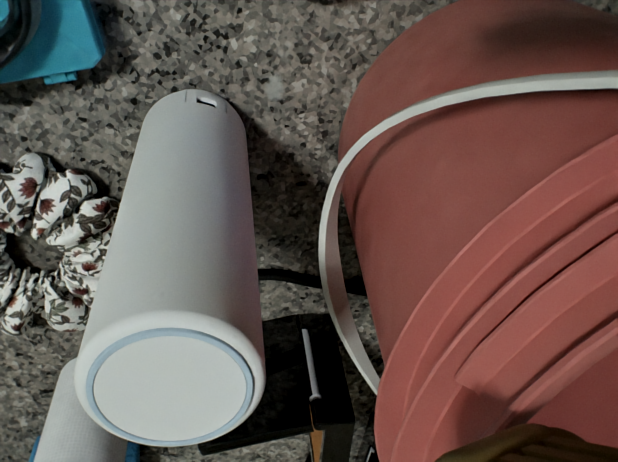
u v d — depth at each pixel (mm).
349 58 275
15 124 274
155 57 265
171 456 410
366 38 271
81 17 234
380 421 164
